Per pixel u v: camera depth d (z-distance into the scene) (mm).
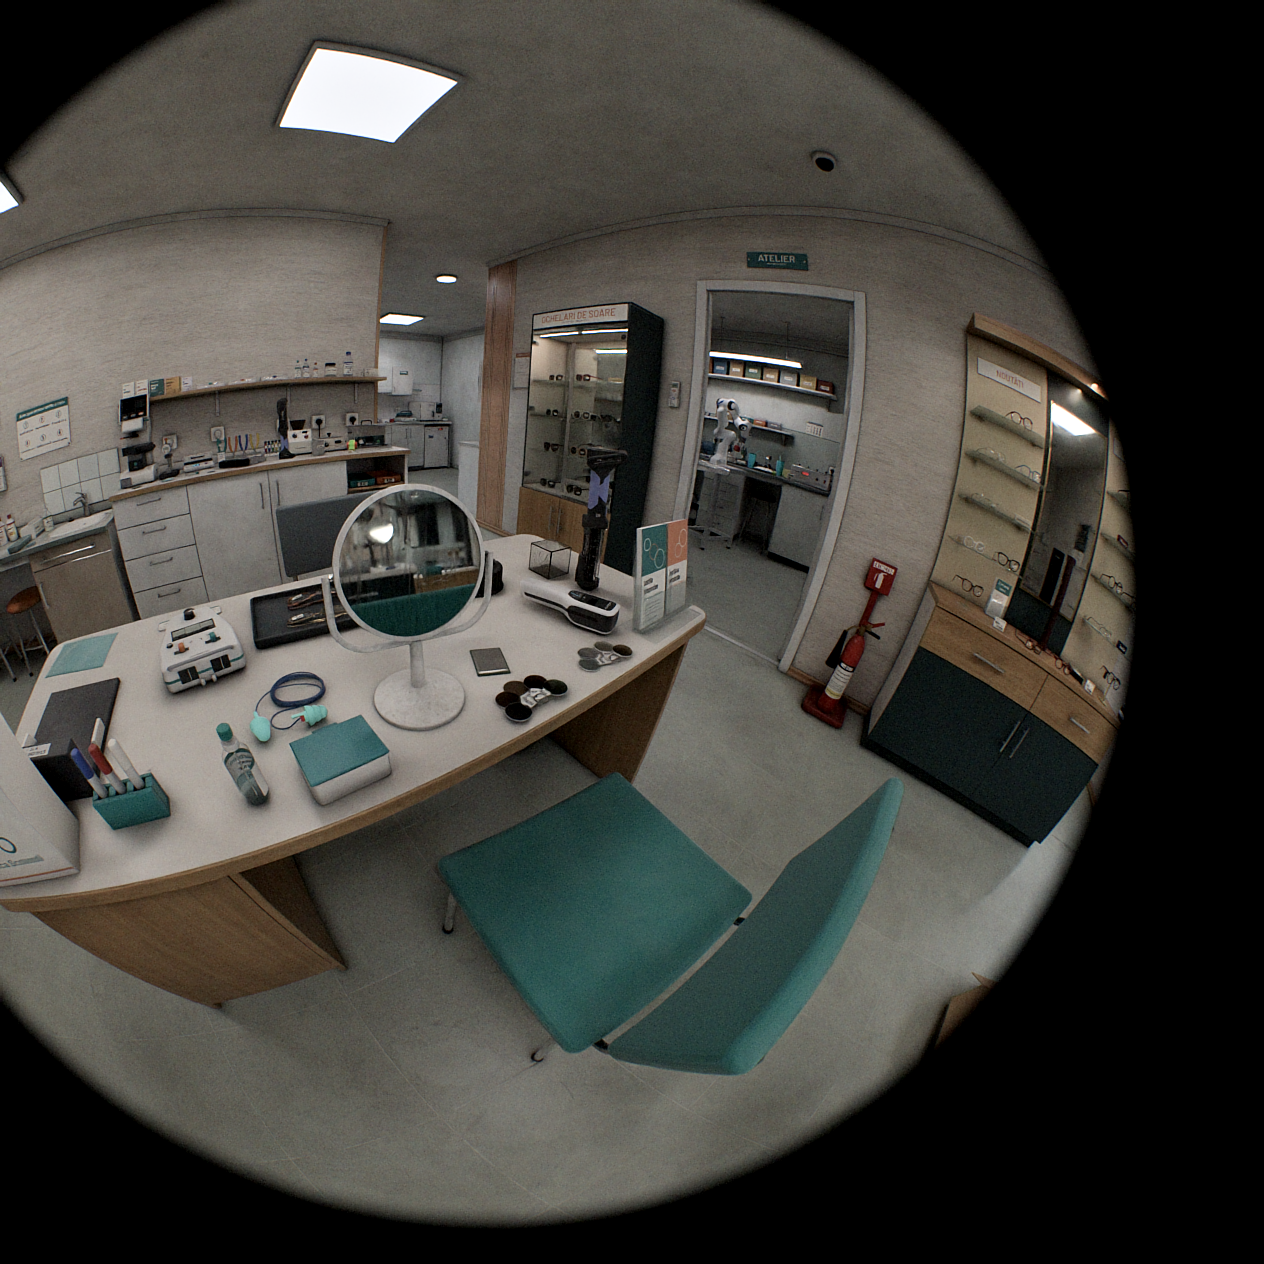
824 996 373
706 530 3665
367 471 2716
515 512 3496
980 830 525
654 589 803
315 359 2172
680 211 1473
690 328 1815
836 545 1497
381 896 846
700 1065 100
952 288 515
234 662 585
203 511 1688
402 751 493
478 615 581
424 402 6555
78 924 183
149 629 673
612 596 955
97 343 1216
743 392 3877
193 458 1732
